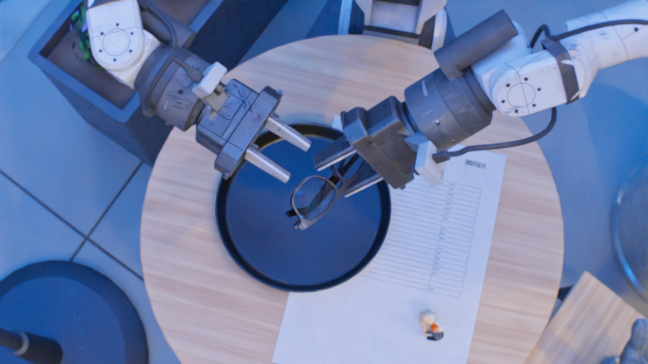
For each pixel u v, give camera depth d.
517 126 1.369
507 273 1.292
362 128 0.940
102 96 1.783
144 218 1.320
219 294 1.282
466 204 1.326
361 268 1.269
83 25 1.677
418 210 1.323
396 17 1.445
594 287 1.565
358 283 1.287
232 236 1.310
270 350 1.255
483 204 1.326
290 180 1.338
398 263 1.297
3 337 1.568
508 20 0.863
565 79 0.853
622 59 0.874
